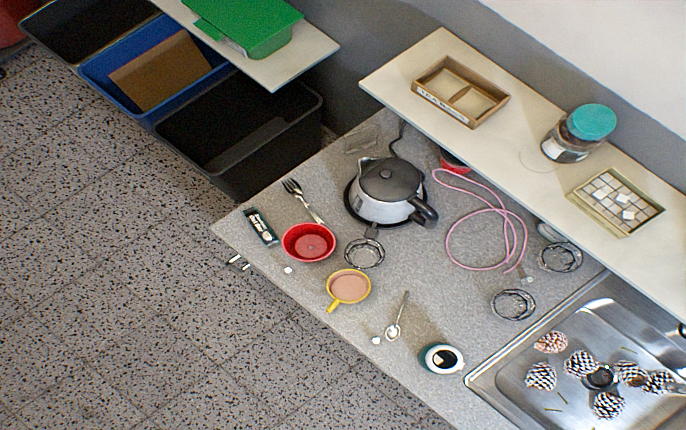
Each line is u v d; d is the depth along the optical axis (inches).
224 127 96.76
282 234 65.23
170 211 102.56
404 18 55.35
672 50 36.65
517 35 45.92
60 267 100.58
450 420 60.96
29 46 109.40
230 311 98.84
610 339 69.13
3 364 97.21
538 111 50.19
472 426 60.82
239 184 91.72
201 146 97.28
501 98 49.65
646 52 38.27
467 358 62.28
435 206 65.80
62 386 96.41
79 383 96.49
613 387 67.92
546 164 49.18
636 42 38.13
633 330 66.67
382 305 63.51
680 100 39.84
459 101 49.95
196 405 95.66
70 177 103.97
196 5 65.91
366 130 67.76
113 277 100.17
